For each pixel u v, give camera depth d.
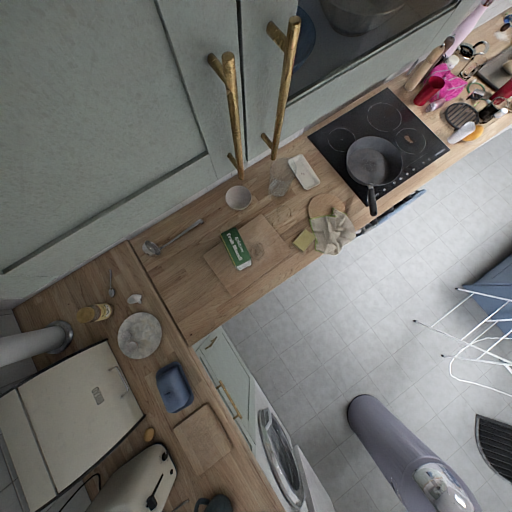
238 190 0.830
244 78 0.204
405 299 1.644
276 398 1.514
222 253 0.790
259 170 0.885
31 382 0.568
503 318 1.516
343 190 0.860
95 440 0.569
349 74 0.300
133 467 0.604
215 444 0.668
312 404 1.503
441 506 0.818
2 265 0.235
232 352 1.352
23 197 0.183
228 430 0.690
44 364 0.739
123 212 0.269
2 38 0.107
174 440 0.686
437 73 0.913
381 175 0.861
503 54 0.988
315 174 0.853
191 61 0.162
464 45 0.996
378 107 0.935
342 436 1.460
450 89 0.909
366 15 0.314
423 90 0.881
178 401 0.655
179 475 0.666
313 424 1.477
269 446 0.952
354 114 0.930
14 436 0.534
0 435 0.568
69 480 0.520
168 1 0.126
